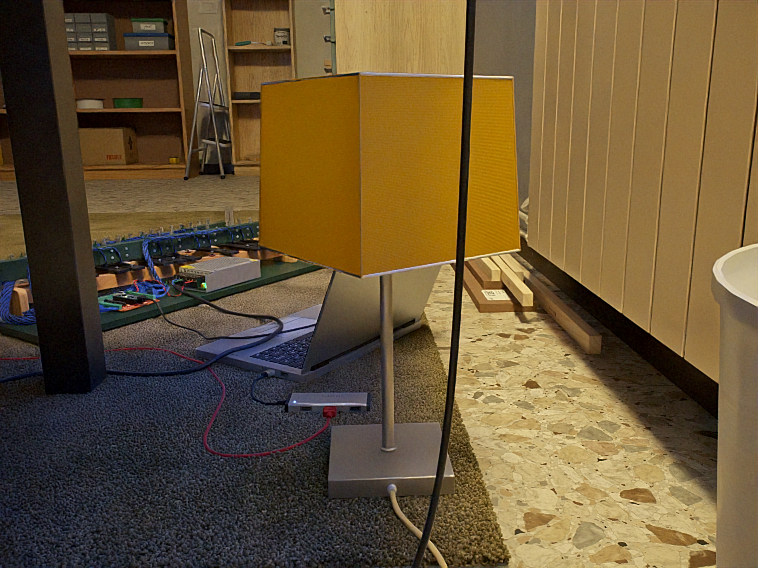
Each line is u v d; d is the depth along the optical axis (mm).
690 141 659
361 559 569
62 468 721
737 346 251
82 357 910
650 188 750
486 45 2329
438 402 870
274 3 4620
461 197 399
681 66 675
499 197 619
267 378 968
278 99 621
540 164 1197
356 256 544
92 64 4679
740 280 311
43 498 662
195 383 949
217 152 4403
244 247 1594
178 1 4392
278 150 631
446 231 587
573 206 1018
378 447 714
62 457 746
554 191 1115
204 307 1337
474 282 1484
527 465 738
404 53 2669
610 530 622
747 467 250
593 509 655
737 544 263
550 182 1137
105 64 4682
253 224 1645
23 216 865
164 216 2637
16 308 1236
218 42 4691
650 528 624
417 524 611
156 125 4785
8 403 889
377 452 703
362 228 536
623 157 824
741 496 256
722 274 271
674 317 700
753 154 556
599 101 902
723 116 600
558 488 692
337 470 669
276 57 4699
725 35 595
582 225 980
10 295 1215
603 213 895
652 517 641
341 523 618
